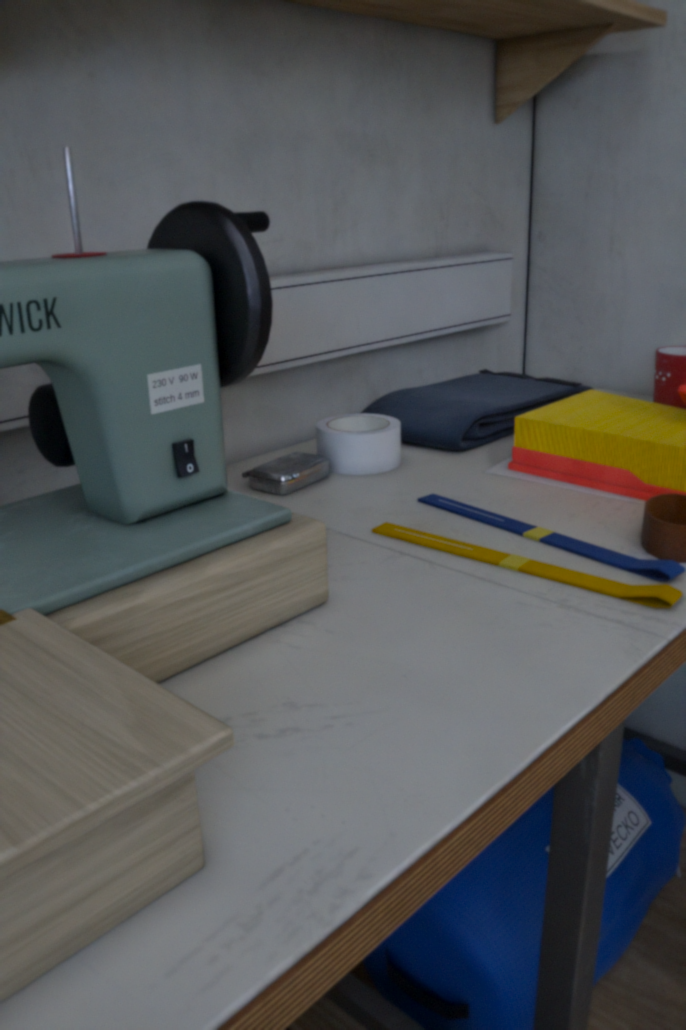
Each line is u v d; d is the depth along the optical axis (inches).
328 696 23.37
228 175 39.91
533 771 20.46
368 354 49.73
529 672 24.22
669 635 25.95
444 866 18.30
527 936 41.74
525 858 45.10
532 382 52.64
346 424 44.06
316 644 26.08
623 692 23.55
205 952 15.47
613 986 48.66
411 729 21.83
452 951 42.22
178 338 25.74
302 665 24.95
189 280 25.55
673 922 52.83
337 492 39.12
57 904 14.89
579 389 51.86
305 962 15.36
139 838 15.96
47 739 16.07
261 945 15.59
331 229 45.42
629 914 47.13
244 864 17.54
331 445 41.40
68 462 28.44
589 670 24.21
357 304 45.56
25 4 31.47
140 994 14.64
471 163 52.65
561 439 39.22
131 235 36.98
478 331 57.08
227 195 40.12
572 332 58.71
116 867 15.70
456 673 24.29
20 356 22.38
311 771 20.35
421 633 26.54
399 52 46.08
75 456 26.92
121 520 26.55
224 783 20.01
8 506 28.45
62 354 23.25
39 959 14.86
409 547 32.91
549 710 22.43
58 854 14.67
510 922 41.83
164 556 24.26
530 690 23.35
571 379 59.75
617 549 32.16
